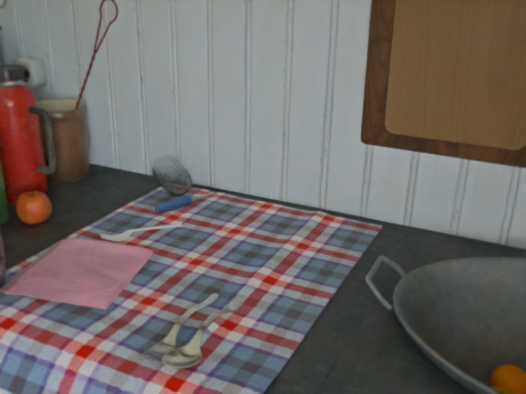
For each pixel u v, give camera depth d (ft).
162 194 4.161
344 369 2.429
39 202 3.624
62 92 4.678
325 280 3.079
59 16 4.431
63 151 4.258
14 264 3.205
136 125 4.463
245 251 3.369
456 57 3.207
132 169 4.630
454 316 3.184
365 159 3.757
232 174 4.230
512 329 3.242
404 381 2.366
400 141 3.546
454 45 3.190
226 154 4.194
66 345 2.516
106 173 4.580
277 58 3.775
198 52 4.016
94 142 4.709
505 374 3.090
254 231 3.611
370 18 3.376
